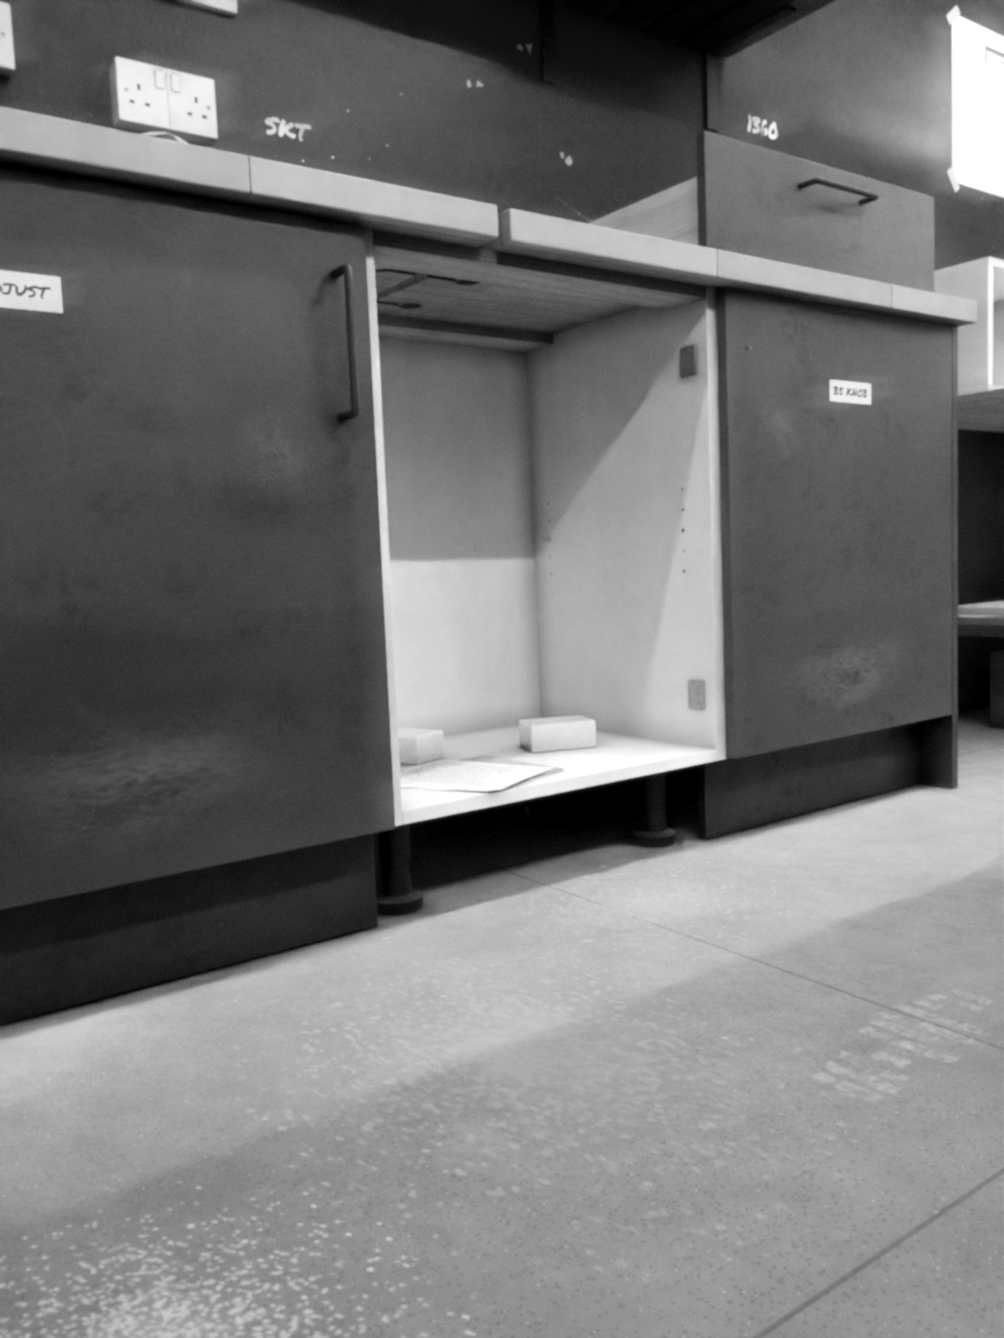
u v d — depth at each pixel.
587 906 1.433
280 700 1.212
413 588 1.848
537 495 1.974
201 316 1.135
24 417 1.039
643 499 1.749
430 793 1.431
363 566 1.265
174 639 1.137
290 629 1.214
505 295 1.610
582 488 1.870
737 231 1.655
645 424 1.730
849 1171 0.800
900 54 2.658
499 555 1.952
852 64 2.551
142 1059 1.032
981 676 3.017
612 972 1.202
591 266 1.468
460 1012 1.111
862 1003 1.094
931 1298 0.662
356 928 1.358
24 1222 0.778
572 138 2.070
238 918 1.264
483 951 1.282
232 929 1.260
